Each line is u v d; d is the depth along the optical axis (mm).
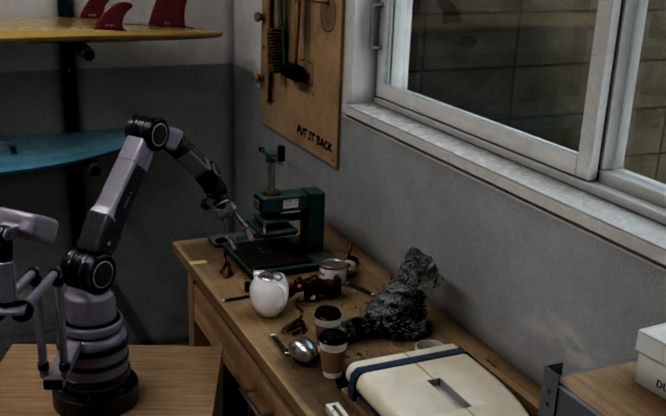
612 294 1738
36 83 3467
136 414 2051
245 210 3836
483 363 1937
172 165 3808
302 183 3187
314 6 2886
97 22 3028
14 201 3581
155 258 3917
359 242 2795
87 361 1988
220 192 2295
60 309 1769
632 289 1685
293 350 2035
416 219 2436
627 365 1422
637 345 1350
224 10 3681
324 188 3006
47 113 3522
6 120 3466
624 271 1699
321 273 2495
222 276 2544
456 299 2287
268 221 2583
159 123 2055
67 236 3719
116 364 2023
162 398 2122
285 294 2229
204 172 2278
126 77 3604
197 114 3780
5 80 3417
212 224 3977
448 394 1813
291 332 2211
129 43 3565
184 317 4072
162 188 3824
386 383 1813
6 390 2137
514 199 2004
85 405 2001
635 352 1696
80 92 3548
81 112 3576
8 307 1464
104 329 1986
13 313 1452
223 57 3746
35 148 3169
